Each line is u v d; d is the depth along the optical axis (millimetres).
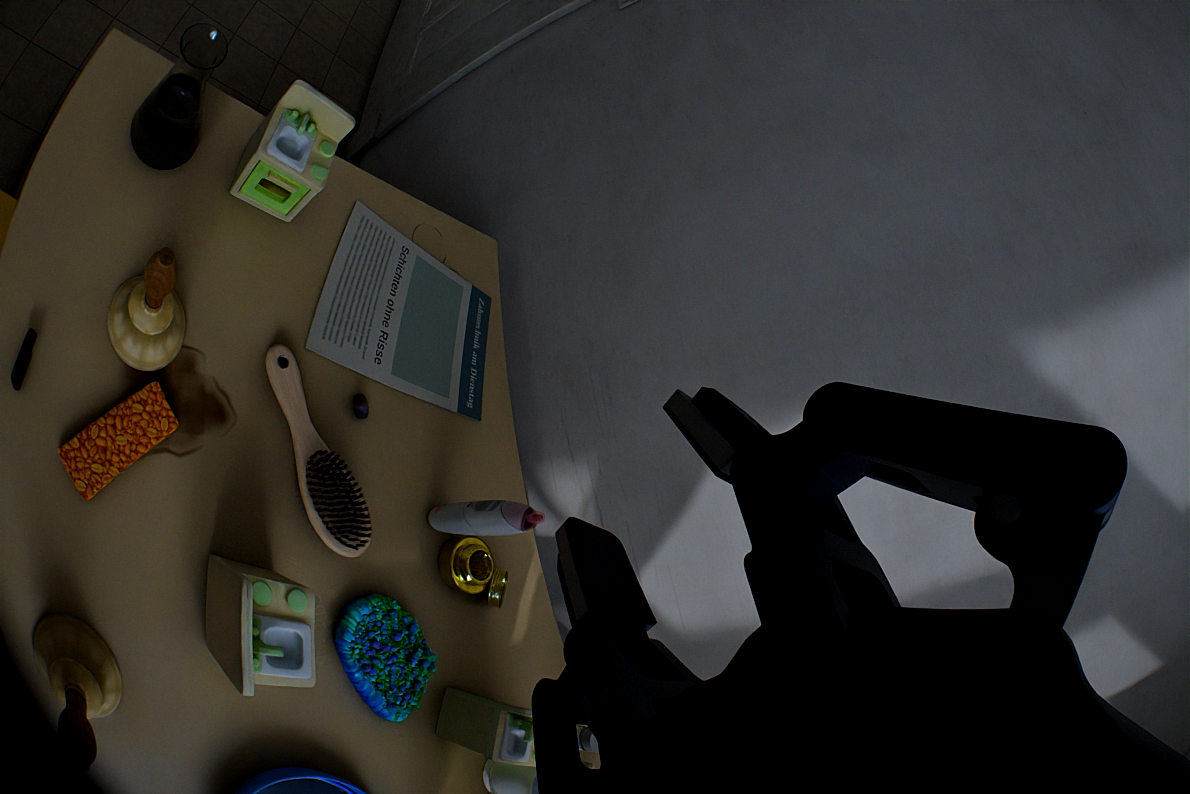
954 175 550
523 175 815
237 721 94
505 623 445
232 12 649
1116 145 460
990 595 396
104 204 127
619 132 760
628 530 579
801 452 82
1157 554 303
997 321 488
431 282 549
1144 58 450
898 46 626
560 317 702
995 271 502
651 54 790
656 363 629
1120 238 437
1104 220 452
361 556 312
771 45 705
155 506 132
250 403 258
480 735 259
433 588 376
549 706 68
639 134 743
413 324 497
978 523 51
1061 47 521
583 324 684
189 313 214
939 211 547
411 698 254
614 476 606
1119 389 398
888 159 589
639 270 675
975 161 543
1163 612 262
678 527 558
